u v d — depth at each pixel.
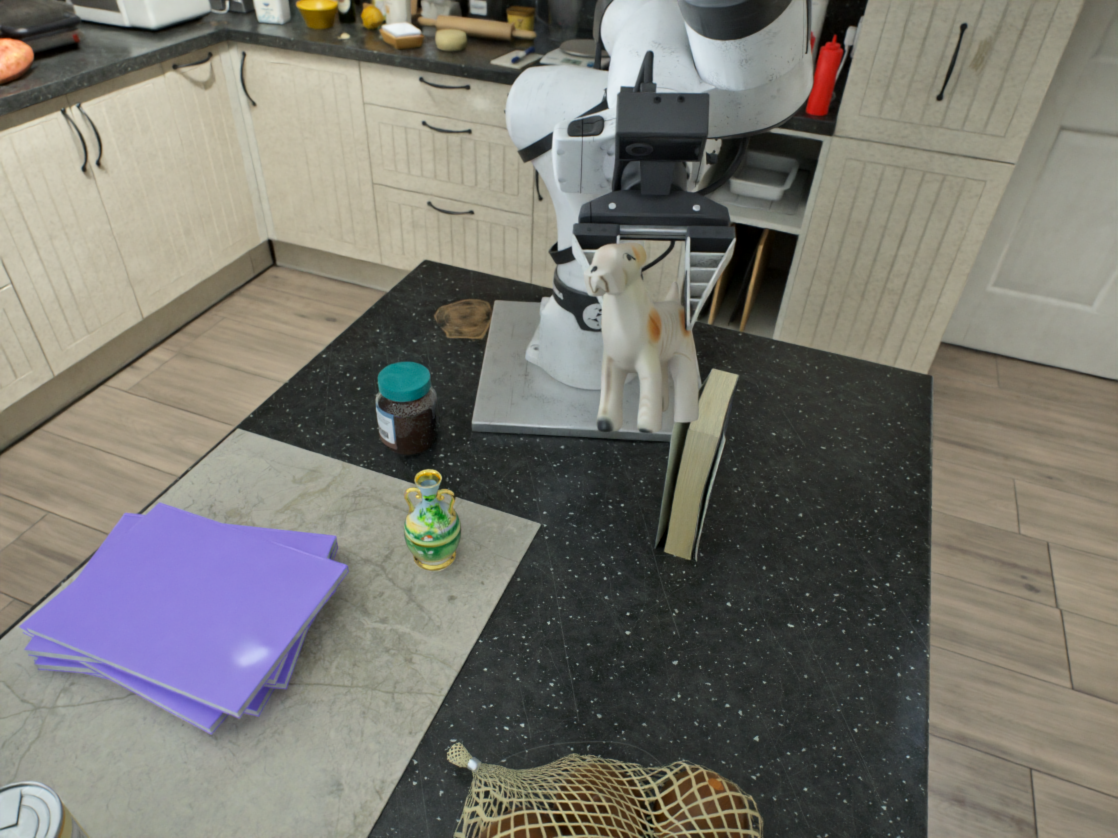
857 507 0.929
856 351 2.399
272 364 2.647
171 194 2.520
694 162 0.658
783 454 0.998
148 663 0.677
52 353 2.262
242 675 0.671
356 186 2.723
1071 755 1.665
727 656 0.762
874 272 2.236
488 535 0.868
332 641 0.754
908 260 2.181
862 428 1.046
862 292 2.285
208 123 2.586
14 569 1.938
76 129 2.117
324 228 2.888
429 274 1.324
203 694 0.656
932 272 2.176
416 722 0.693
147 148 2.386
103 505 2.116
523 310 1.214
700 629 0.785
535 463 0.967
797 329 2.428
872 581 0.842
